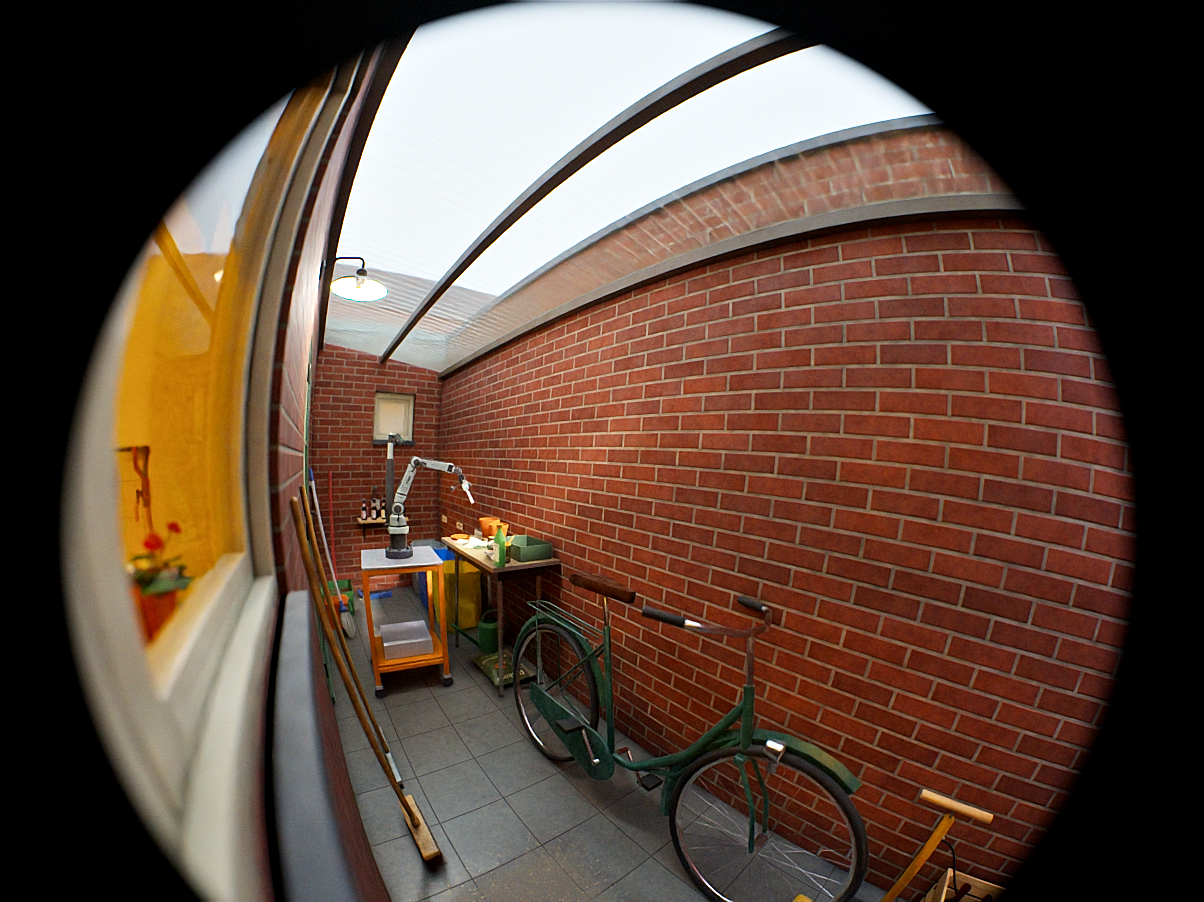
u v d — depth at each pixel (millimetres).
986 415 696
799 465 1158
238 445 439
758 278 1167
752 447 1285
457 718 1921
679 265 1360
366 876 537
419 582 3480
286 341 512
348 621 2606
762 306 1177
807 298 1047
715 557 1442
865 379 954
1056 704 535
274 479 547
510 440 2630
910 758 869
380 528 3649
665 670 1672
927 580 866
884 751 939
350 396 3192
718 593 1440
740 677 1375
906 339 835
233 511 450
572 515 2125
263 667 348
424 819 1223
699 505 1483
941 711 812
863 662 1016
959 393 746
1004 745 642
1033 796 527
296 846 164
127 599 118
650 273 1481
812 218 918
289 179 366
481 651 2713
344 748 1509
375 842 1053
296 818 186
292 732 271
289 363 611
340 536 3382
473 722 1908
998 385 655
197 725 178
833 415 1050
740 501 1342
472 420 3153
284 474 648
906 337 833
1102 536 458
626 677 1875
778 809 1227
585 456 2003
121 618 109
